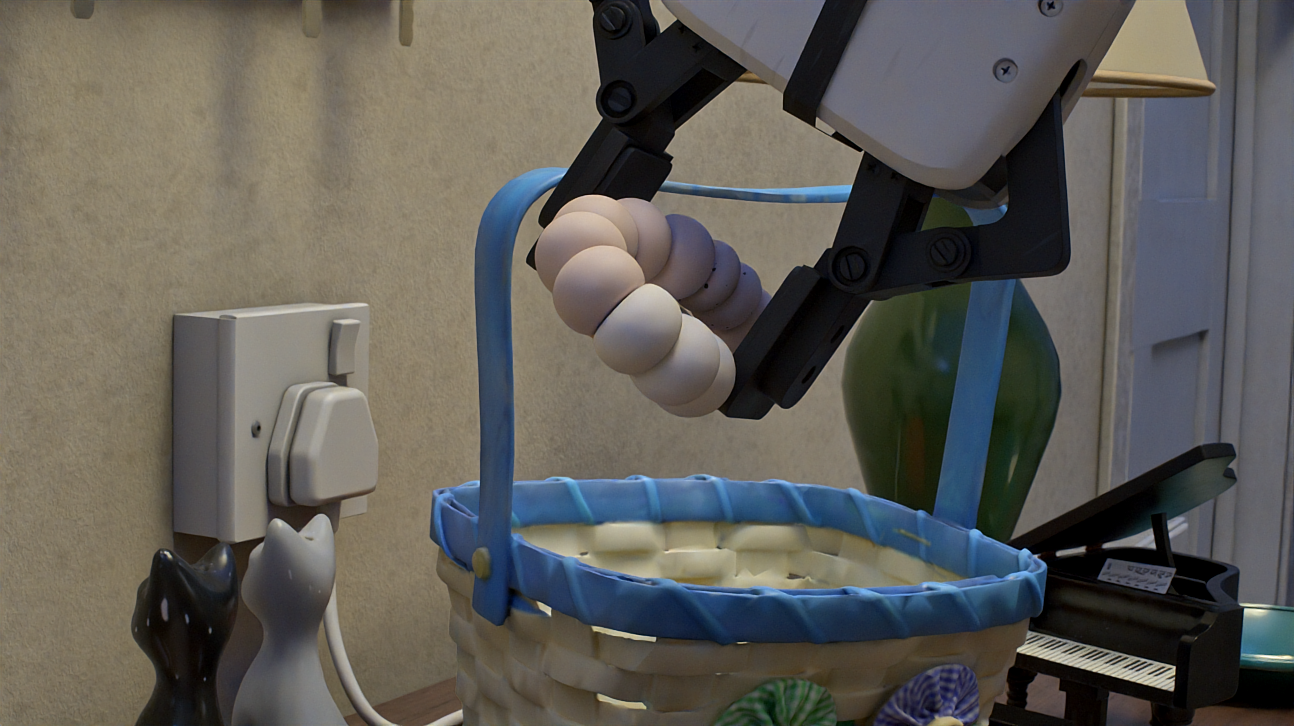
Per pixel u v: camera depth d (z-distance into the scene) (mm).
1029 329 976
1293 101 2852
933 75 464
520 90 1012
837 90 473
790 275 481
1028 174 472
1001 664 669
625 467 1135
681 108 518
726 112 1215
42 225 731
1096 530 836
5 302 717
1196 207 2708
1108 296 1970
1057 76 465
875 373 977
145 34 771
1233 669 761
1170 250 2593
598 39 509
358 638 923
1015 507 992
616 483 742
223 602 641
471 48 971
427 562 969
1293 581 3042
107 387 768
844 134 478
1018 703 825
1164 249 2565
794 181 1307
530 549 615
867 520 759
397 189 927
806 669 614
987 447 726
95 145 752
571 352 1075
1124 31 898
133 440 783
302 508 827
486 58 983
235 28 818
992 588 640
